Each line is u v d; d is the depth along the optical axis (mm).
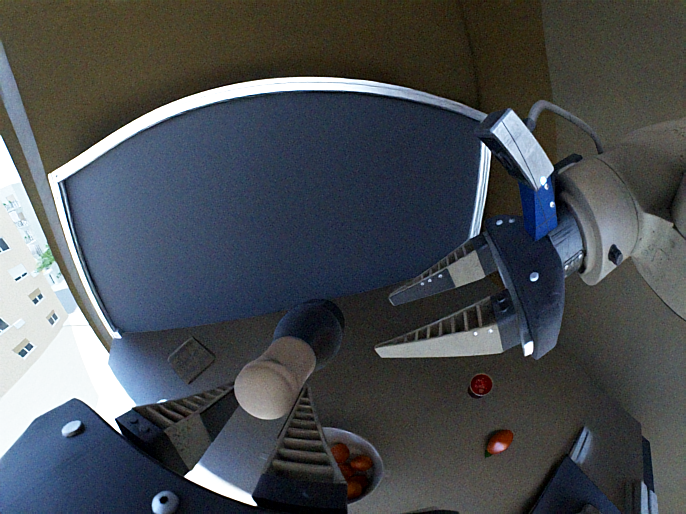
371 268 892
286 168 619
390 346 146
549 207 92
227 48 425
